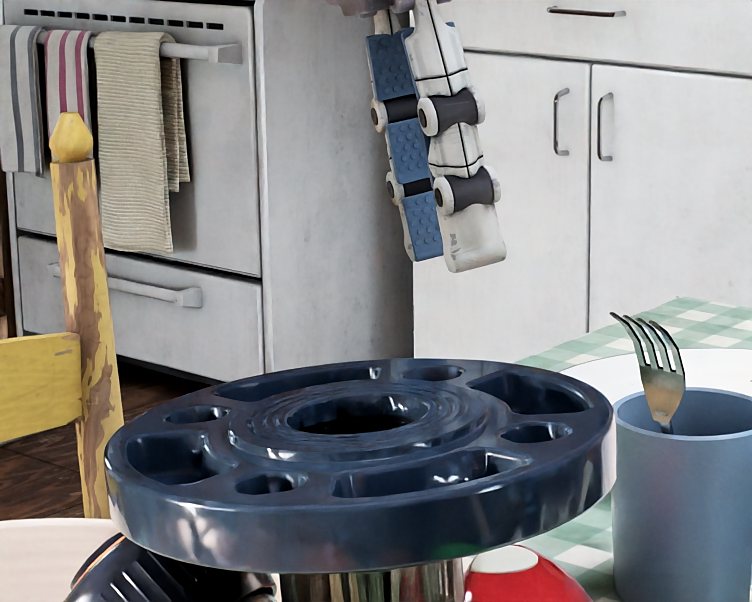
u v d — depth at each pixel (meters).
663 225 3.178
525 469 0.496
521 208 3.367
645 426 0.957
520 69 3.303
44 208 3.859
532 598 0.828
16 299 3.988
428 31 0.737
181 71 3.511
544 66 3.268
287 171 3.467
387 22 0.792
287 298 3.522
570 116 3.255
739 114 3.036
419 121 0.747
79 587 0.588
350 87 3.565
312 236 3.549
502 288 3.433
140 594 0.581
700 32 3.051
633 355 1.279
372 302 3.716
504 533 0.491
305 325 3.573
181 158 3.528
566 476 0.503
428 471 0.512
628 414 0.946
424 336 3.581
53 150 1.086
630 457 0.904
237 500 0.490
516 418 0.543
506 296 3.431
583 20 3.195
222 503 0.489
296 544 0.483
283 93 3.426
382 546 0.482
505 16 3.299
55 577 0.885
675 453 0.887
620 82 3.173
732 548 0.903
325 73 3.505
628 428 0.901
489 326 3.472
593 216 3.268
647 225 3.199
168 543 0.503
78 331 1.101
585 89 3.223
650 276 3.217
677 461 0.888
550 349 1.369
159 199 3.504
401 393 0.568
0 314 4.015
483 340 3.488
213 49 3.355
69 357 1.099
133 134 3.516
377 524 0.480
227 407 0.581
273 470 0.513
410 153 0.801
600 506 1.065
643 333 0.863
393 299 3.765
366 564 0.482
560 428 0.534
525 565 0.856
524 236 3.376
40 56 3.714
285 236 3.491
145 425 0.568
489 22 3.325
